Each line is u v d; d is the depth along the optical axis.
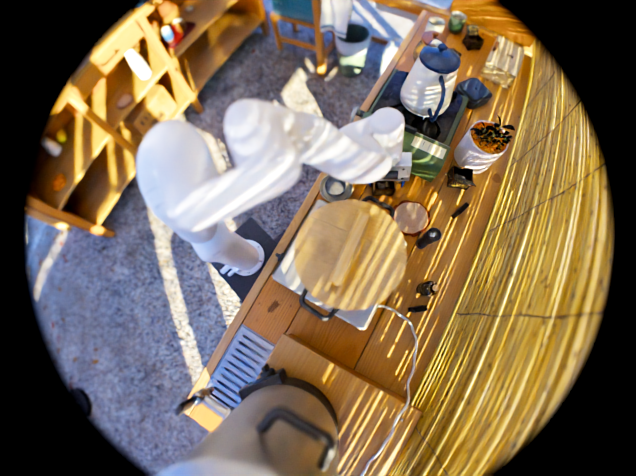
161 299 1.507
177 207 0.310
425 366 0.666
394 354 0.680
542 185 0.538
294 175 0.353
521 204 0.605
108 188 1.557
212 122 1.826
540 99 0.724
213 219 0.349
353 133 0.525
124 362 1.417
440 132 0.748
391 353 0.681
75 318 1.505
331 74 1.892
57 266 1.614
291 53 1.958
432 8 1.058
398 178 0.700
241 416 0.362
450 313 0.698
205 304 1.484
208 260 0.609
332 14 1.301
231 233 0.644
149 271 1.556
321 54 1.671
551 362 0.295
